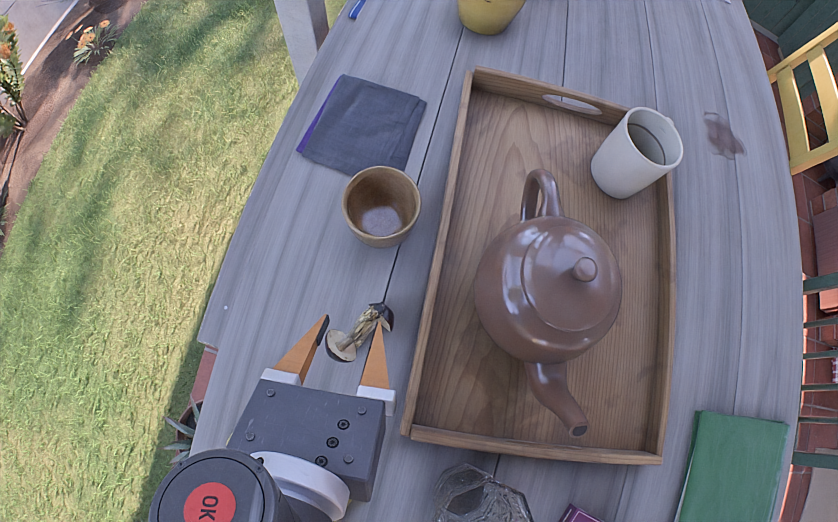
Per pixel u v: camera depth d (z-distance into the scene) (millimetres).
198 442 363
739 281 439
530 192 384
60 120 1312
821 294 1182
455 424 375
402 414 373
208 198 1234
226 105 1337
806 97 1403
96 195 1222
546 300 285
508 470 371
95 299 1102
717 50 566
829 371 1148
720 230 458
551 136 470
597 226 439
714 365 406
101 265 1154
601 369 394
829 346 1181
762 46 1674
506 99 482
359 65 497
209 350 1104
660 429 356
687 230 454
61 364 1051
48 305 1102
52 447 969
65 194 1219
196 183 1247
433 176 455
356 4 914
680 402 393
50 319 1089
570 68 515
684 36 565
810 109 1377
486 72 449
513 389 386
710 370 405
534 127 472
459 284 414
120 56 1409
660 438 352
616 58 530
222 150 1285
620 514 357
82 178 1239
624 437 374
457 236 428
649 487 366
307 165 453
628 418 380
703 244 450
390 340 403
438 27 523
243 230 750
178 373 1062
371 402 255
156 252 1176
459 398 382
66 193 1214
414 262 426
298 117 825
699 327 419
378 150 452
